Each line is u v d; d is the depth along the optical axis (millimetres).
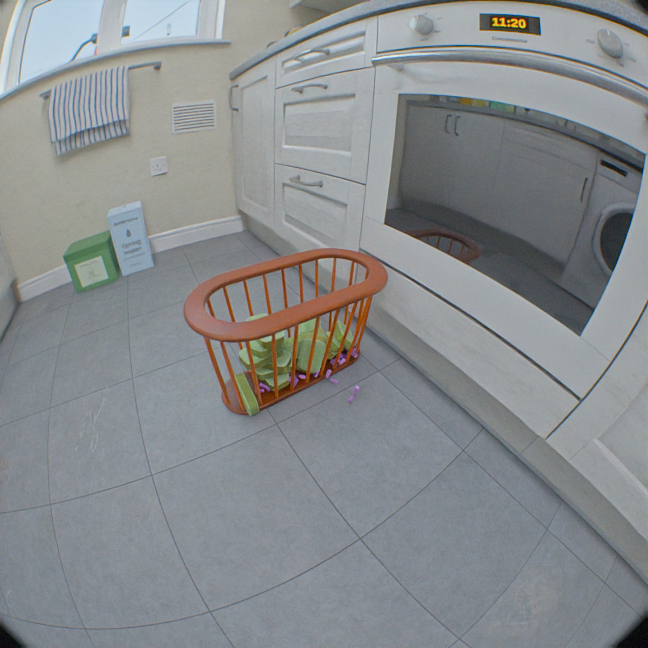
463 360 514
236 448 525
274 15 856
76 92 572
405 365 742
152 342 761
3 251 689
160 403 592
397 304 638
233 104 1074
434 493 449
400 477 484
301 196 849
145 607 210
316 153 703
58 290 983
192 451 504
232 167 1304
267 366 609
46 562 182
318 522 409
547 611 157
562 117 206
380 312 804
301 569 333
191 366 700
